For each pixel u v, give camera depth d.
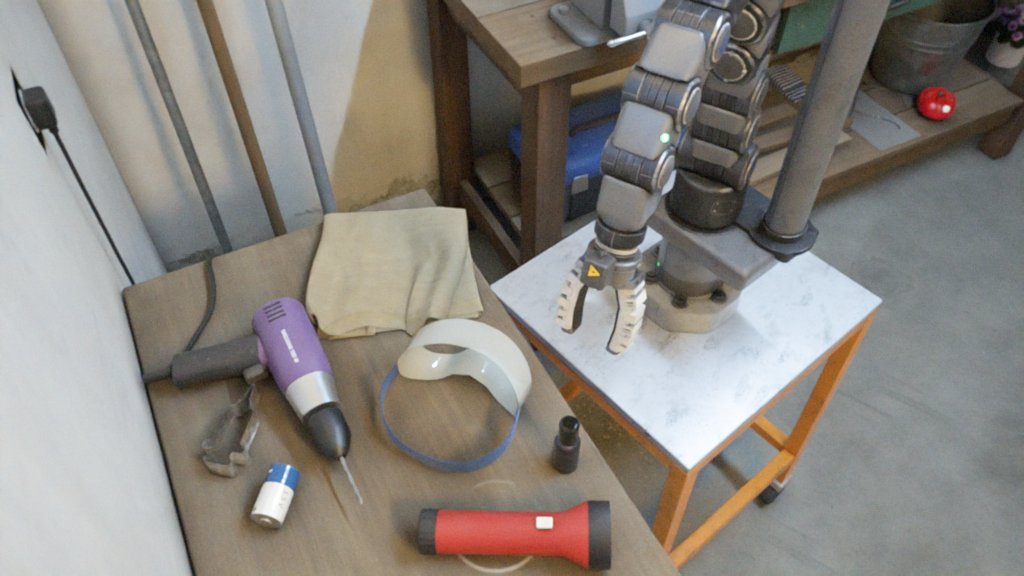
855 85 0.887
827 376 1.391
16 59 0.975
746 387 1.142
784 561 1.647
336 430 0.874
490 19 1.410
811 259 1.307
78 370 0.681
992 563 1.643
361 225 1.131
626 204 0.672
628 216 0.676
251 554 0.832
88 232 1.012
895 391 1.922
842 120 0.922
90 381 0.710
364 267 1.086
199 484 0.885
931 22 2.126
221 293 1.070
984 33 2.964
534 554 0.804
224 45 1.492
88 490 0.573
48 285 0.692
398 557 0.830
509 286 1.269
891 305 2.099
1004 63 2.801
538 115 1.460
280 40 1.518
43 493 0.478
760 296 1.254
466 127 2.011
